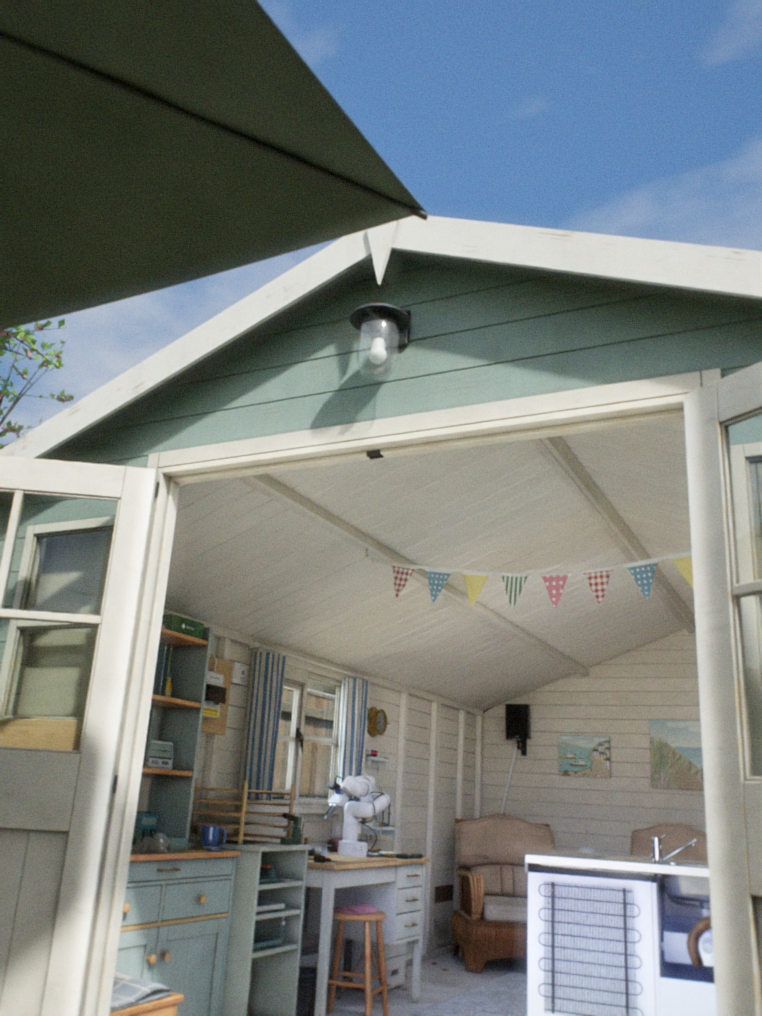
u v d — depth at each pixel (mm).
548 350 2161
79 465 2538
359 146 1445
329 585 4385
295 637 4875
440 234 2272
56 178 1666
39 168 1654
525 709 7224
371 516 3863
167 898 3382
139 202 1683
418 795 6434
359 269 2509
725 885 1587
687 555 3356
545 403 2108
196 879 3541
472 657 6161
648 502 4070
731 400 1803
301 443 2401
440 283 2370
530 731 7400
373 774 5847
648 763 6913
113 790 2319
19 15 1376
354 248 2389
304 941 4947
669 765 6822
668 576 5587
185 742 3893
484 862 6511
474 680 6704
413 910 4886
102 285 1872
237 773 4538
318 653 5204
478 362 2241
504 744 7466
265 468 2481
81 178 1656
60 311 1959
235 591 4141
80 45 1412
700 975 3827
